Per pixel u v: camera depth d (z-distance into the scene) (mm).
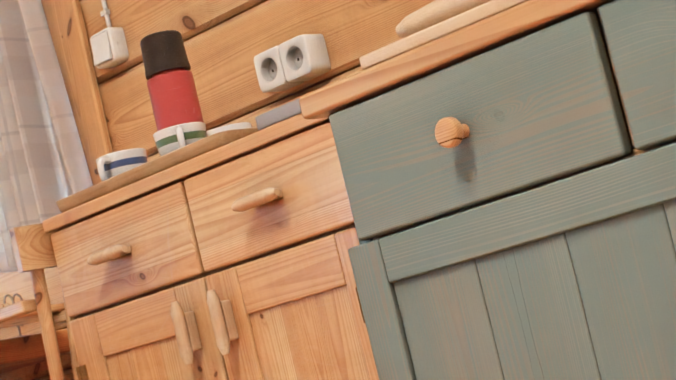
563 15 1857
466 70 1960
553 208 1887
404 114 2034
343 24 2779
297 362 2337
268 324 2371
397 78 2031
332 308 2280
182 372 2513
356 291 2117
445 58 1975
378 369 2098
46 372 3462
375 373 2227
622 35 1804
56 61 3217
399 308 2073
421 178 2023
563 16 1861
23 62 3251
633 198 1810
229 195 2397
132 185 2542
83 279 2656
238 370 2417
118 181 2581
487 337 1978
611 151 1827
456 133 1938
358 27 2756
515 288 1943
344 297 2262
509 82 1917
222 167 2403
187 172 2451
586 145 1850
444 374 2030
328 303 2284
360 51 2757
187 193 2461
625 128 1828
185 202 2470
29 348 3229
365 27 2745
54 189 3226
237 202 2334
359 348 2251
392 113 2047
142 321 2561
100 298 2629
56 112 3186
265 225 2350
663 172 1780
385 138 2059
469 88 1959
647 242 1809
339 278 2259
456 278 2004
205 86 3031
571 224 1871
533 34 1889
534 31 1911
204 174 2431
